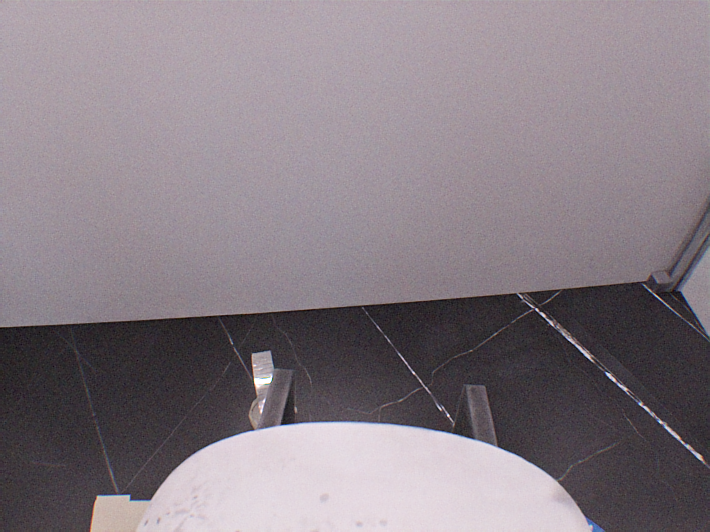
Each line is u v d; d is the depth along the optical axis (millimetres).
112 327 481
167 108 334
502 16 312
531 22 316
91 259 424
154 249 424
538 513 62
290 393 99
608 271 514
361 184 400
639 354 466
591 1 307
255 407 415
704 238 464
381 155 382
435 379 448
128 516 354
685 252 493
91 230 401
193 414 419
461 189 414
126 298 464
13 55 289
